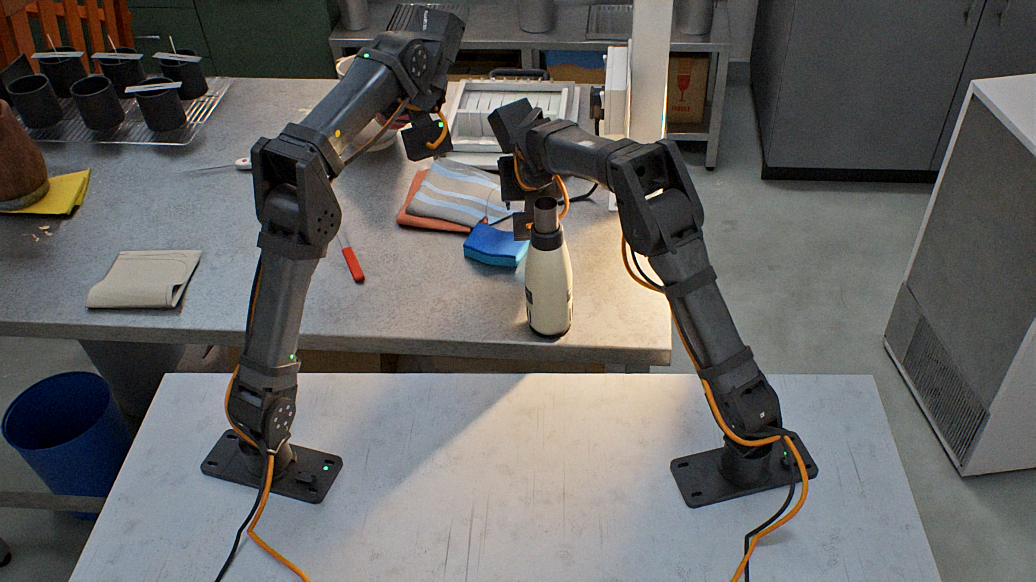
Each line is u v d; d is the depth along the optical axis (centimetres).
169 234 159.3
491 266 149.6
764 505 114.4
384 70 111.2
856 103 283.7
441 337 137.6
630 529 112.5
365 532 113.6
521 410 127.4
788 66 277.1
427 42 118.7
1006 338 193.9
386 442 124.1
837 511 113.3
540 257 126.1
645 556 109.6
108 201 167.4
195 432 126.8
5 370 260.2
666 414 125.9
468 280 147.2
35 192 163.9
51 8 232.5
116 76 187.7
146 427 127.8
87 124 182.1
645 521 113.2
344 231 158.1
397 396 130.3
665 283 110.1
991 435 208.1
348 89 109.7
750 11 343.8
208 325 141.6
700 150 330.5
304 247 107.4
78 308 145.7
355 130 109.7
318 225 106.6
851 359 250.9
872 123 288.1
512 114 130.8
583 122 181.7
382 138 173.4
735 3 342.1
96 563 111.9
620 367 213.1
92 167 176.1
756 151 328.6
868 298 268.9
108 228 161.3
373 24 304.5
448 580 108.2
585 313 140.4
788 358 252.1
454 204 159.9
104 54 189.3
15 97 178.8
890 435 121.8
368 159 174.7
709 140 311.3
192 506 117.6
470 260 150.9
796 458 110.0
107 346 222.0
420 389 131.1
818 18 265.5
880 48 270.2
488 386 131.1
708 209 304.0
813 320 262.8
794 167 310.7
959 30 264.0
